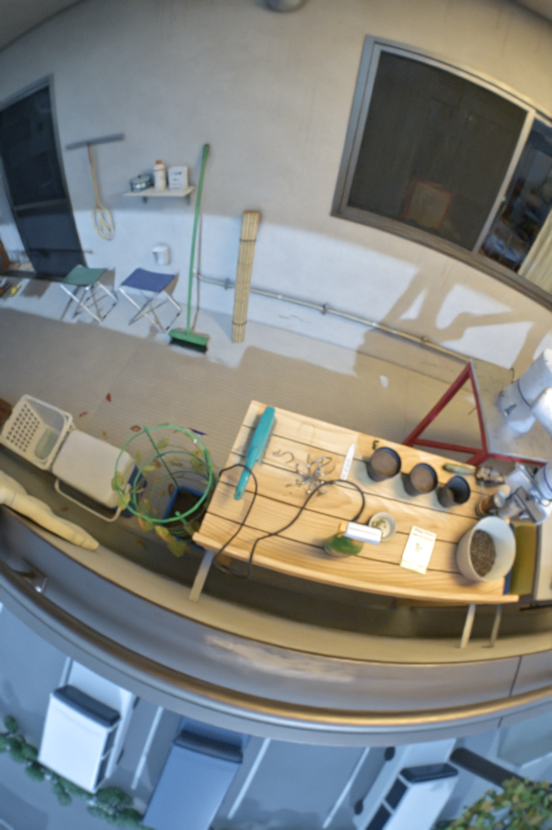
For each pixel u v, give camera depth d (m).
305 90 0.928
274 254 1.808
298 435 0.968
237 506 0.836
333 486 0.891
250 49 0.756
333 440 0.969
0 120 0.987
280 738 0.289
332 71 0.808
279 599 1.377
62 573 0.401
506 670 0.336
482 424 0.995
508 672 0.333
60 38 0.504
